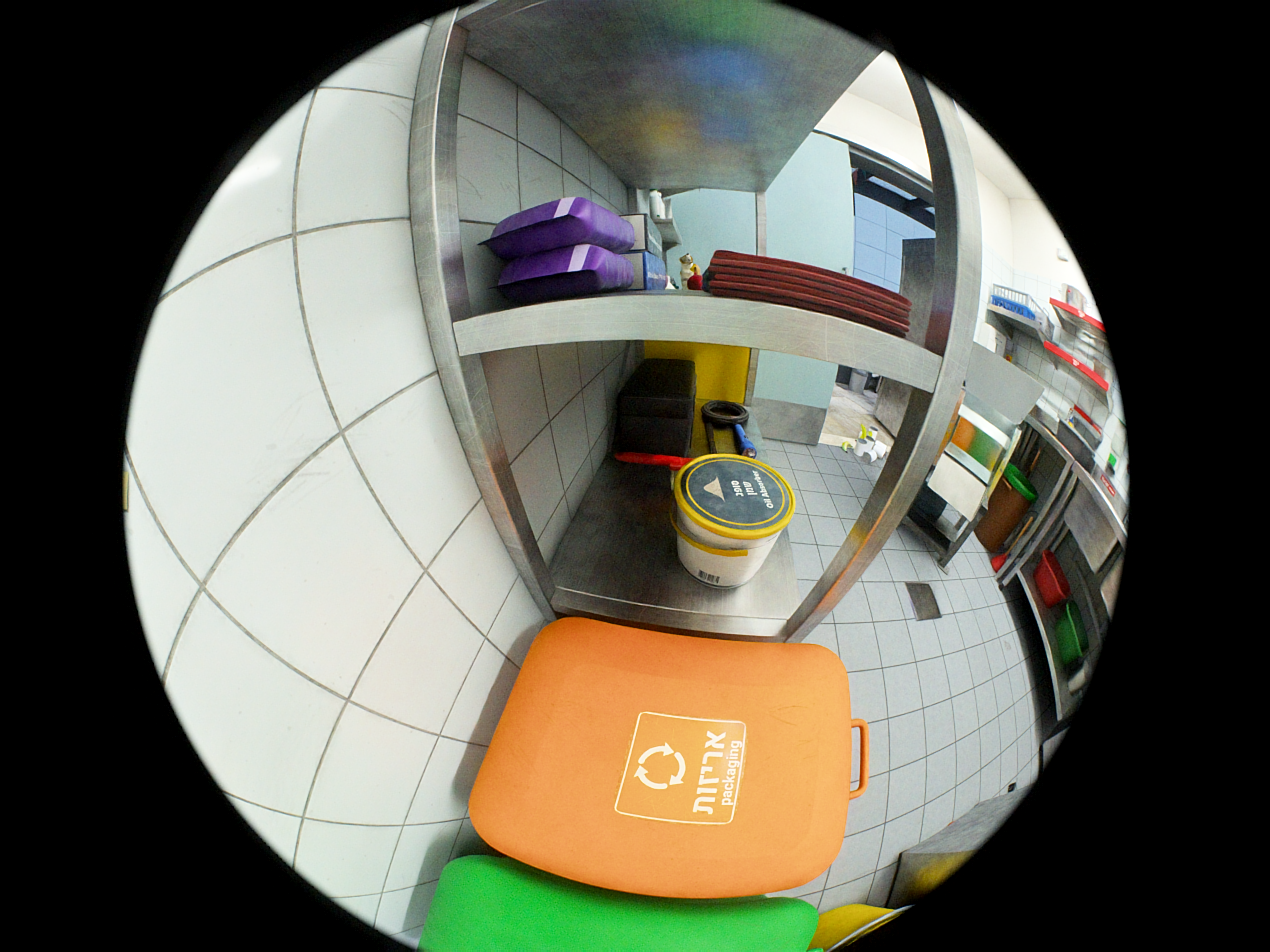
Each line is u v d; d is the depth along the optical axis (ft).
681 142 1.018
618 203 1.873
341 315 0.354
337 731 0.298
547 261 0.679
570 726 0.745
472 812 0.469
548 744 0.688
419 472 0.708
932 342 0.377
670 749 0.671
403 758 0.480
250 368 0.172
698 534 1.271
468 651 0.932
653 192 2.203
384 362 0.520
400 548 0.647
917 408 0.482
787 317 0.454
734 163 1.229
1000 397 1.380
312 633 0.333
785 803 0.440
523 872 0.324
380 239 0.358
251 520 0.216
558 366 1.486
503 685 1.163
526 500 1.349
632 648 0.995
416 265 0.498
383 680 0.517
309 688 0.273
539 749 0.671
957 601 2.264
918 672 1.811
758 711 0.733
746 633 1.240
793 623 1.169
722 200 3.280
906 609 2.531
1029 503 1.580
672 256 4.225
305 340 0.285
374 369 0.495
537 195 0.871
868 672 2.093
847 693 0.740
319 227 0.182
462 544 0.921
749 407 3.294
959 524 2.972
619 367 2.684
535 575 1.284
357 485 0.501
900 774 0.966
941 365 0.362
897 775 0.978
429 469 0.746
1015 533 2.175
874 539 0.708
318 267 0.239
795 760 0.557
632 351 3.132
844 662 2.287
